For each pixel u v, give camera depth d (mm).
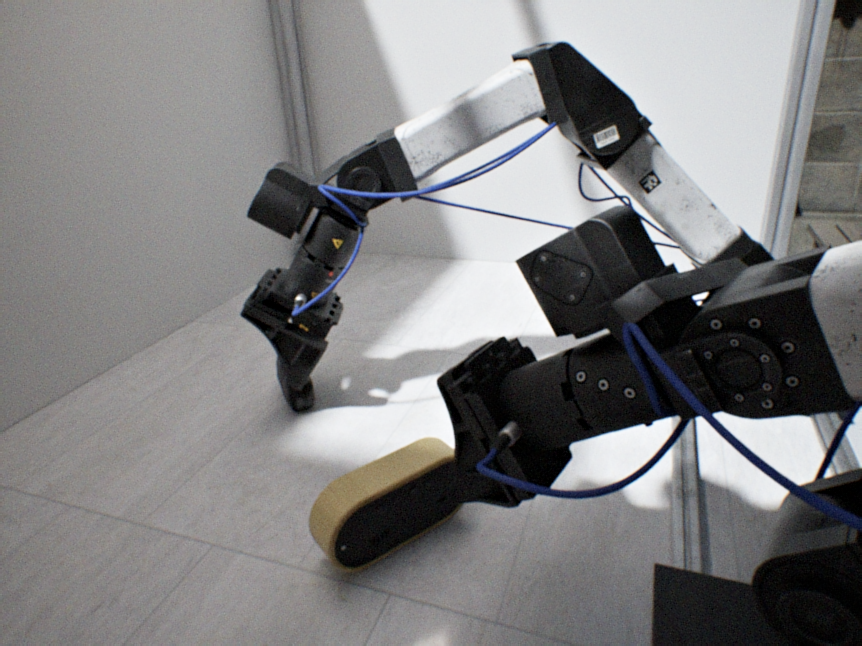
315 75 1190
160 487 607
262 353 879
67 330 789
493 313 971
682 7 934
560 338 875
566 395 347
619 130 586
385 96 1157
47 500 598
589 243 314
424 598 467
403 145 596
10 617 470
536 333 894
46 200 745
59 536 550
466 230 1208
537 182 1120
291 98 1191
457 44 1073
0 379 711
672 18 944
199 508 575
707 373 272
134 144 863
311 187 605
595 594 462
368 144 644
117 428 713
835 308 236
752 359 258
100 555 526
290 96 1187
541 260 323
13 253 712
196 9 952
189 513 570
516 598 462
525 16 1016
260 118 1128
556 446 373
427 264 1217
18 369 731
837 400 247
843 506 303
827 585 276
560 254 318
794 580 287
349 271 1202
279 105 1180
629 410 322
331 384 784
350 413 717
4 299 707
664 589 432
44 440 697
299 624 451
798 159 925
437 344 877
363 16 1111
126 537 544
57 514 578
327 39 1152
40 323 752
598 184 1083
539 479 378
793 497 328
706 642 392
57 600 483
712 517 530
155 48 883
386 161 596
